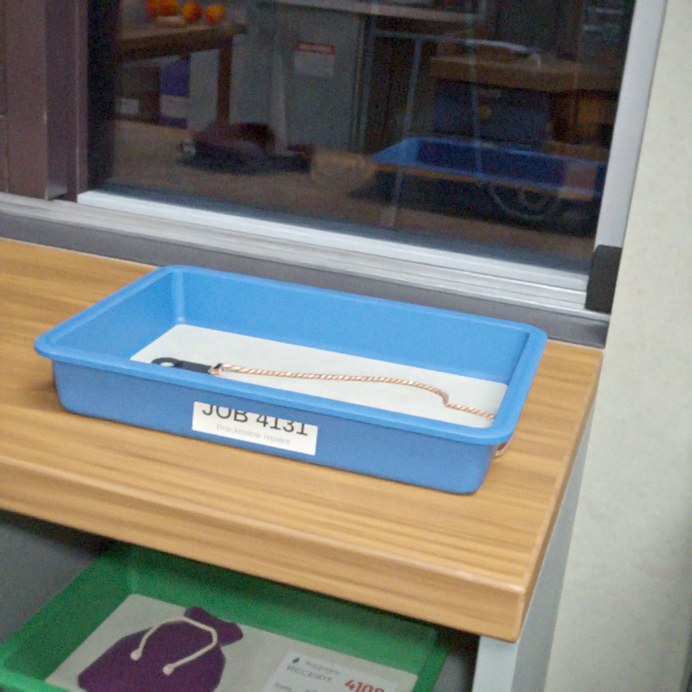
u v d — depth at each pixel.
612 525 0.745
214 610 0.729
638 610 0.758
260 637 0.710
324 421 0.504
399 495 0.499
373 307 0.638
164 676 0.640
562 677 0.795
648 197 0.669
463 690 0.685
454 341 0.630
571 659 0.787
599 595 0.764
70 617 0.680
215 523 0.473
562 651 0.788
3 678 0.602
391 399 0.589
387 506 0.489
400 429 0.494
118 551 0.732
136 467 0.503
